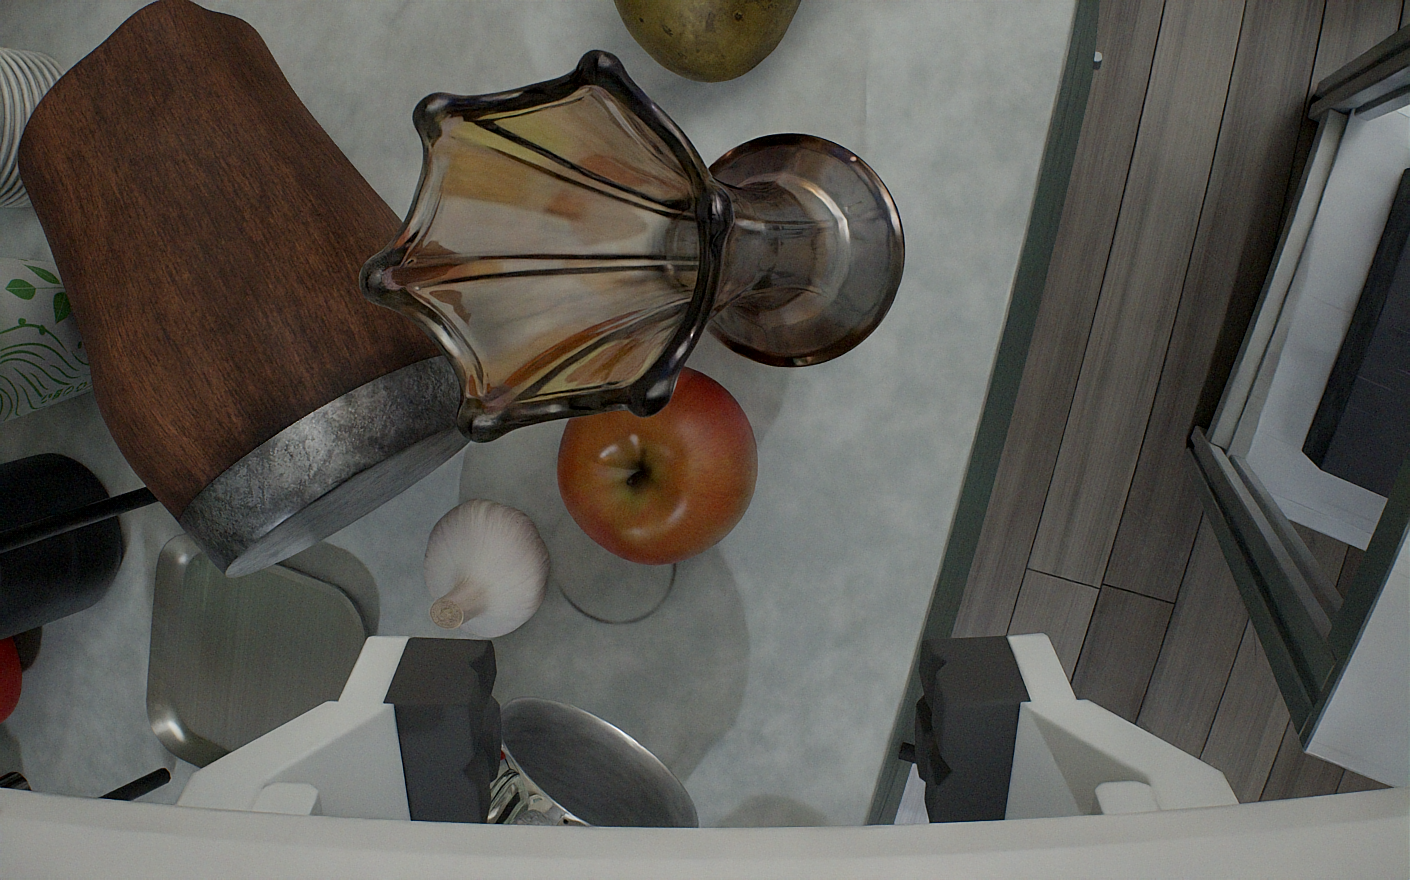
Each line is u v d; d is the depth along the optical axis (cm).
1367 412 102.7
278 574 55.2
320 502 41.5
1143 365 131.7
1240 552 85.1
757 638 49.6
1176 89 126.9
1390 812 10.0
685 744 51.0
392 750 13.8
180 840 9.9
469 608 45.2
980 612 139.8
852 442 47.6
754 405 48.4
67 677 60.0
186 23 42.1
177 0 42.1
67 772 61.1
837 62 45.9
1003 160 44.8
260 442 40.3
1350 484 113.1
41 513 52.1
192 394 40.0
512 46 49.2
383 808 13.8
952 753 13.9
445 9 49.8
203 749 57.7
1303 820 10.0
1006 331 53.9
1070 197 131.5
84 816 10.2
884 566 47.8
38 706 61.0
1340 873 9.3
